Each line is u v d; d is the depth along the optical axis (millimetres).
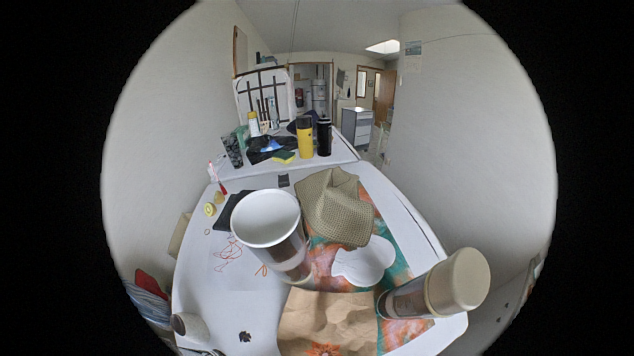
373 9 565
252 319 148
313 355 100
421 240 284
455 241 836
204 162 568
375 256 255
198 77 363
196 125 466
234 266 228
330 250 278
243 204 126
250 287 200
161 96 164
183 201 379
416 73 900
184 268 181
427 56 666
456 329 82
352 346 120
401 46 868
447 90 673
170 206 293
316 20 955
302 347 111
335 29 1277
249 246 94
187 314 79
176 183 343
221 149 765
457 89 576
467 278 54
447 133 837
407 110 1234
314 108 4086
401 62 1007
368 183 455
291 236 108
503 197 401
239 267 229
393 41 1819
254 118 696
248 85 759
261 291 198
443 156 939
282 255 112
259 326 139
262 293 195
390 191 426
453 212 885
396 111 1415
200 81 395
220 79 601
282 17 750
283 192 138
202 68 361
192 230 277
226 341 87
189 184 434
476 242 612
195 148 481
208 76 451
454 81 564
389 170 1838
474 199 667
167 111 232
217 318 123
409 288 114
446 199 962
